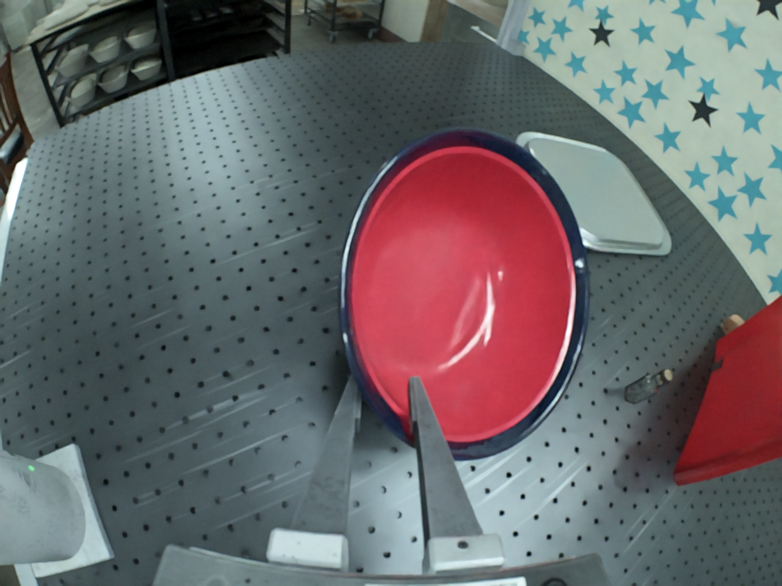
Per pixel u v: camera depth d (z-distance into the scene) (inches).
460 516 4.23
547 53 31.01
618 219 19.47
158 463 9.86
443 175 8.32
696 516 10.96
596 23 24.45
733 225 21.59
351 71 24.57
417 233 9.53
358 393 6.62
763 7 10.56
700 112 20.39
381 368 8.61
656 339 15.81
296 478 10.62
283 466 10.75
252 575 2.89
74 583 6.50
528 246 9.81
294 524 3.92
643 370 14.71
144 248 14.01
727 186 20.91
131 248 13.90
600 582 2.82
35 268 12.33
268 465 10.67
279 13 60.61
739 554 9.65
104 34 54.84
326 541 3.68
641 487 11.69
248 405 11.58
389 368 8.89
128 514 8.64
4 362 9.74
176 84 21.57
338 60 25.49
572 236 8.96
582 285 9.13
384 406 6.23
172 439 10.40
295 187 17.07
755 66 13.91
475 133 7.09
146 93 20.73
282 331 13.20
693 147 22.47
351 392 6.58
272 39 68.21
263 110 20.37
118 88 53.12
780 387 8.61
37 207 14.13
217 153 17.75
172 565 2.73
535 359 9.44
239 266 14.33
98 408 10.22
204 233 14.91
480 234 10.23
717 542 10.15
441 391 9.28
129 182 15.90
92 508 8.06
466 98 24.72
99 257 13.36
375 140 19.95
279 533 3.68
